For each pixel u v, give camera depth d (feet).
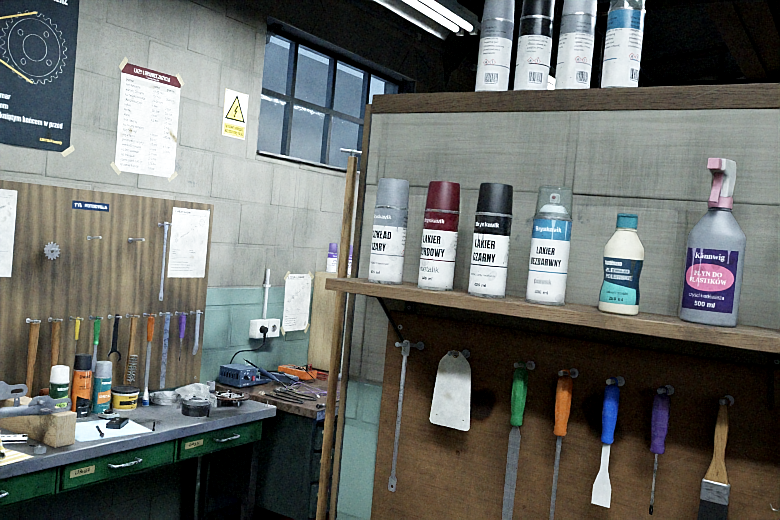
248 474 10.389
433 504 4.778
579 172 4.376
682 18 18.462
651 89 4.168
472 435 4.643
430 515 4.788
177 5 10.234
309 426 10.343
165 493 10.882
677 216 4.089
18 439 7.809
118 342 9.869
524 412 4.466
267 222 12.177
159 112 10.140
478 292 4.209
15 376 8.700
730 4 13.615
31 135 8.638
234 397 10.219
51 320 8.976
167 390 10.731
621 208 4.248
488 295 4.191
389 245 4.552
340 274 5.426
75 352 9.174
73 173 9.146
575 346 4.310
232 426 9.884
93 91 9.276
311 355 13.332
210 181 11.054
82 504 9.704
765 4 13.452
